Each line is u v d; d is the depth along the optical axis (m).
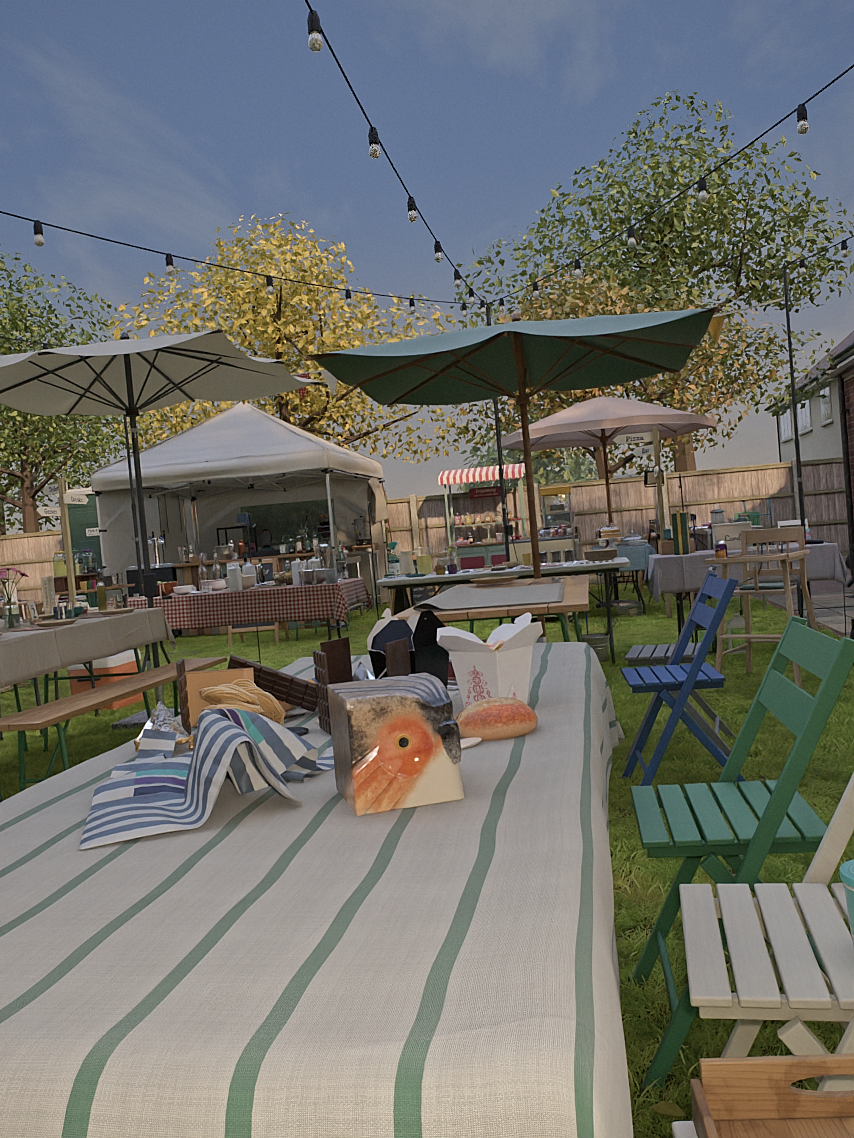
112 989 0.634
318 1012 0.577
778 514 14.893
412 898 0.748
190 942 0.700
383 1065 0.506
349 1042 0.530
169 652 10.595
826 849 1.503
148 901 0.792
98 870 0.883
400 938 0.675
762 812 1.874
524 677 1.483
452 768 1.012
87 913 0.777
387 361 5.374
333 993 0.601
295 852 0.886
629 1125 0.545
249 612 7.195
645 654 4.159
